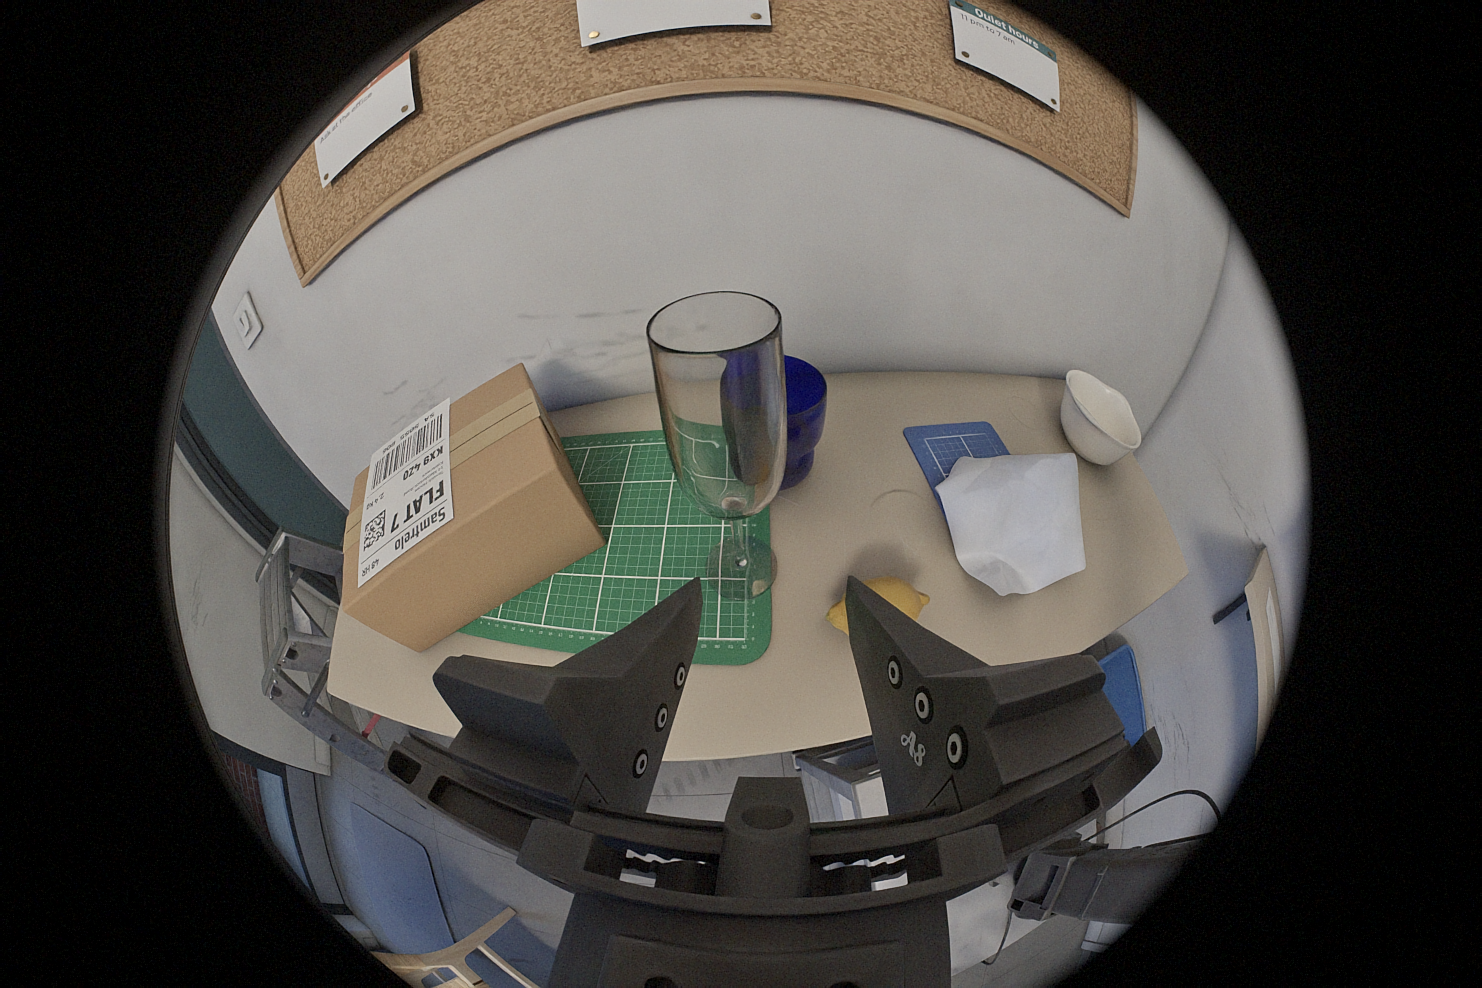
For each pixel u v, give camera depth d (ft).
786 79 0.516
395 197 0.528
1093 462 1.114
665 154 0.745
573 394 1.464
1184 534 1.510
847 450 1.252
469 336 1.127
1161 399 1.548
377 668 0.864
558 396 1.458
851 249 1.054
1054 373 1.485
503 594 0.967
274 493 2.135
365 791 2.141
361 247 0.625
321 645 1.247
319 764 1.942
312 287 0.606
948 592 0.947
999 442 1.230
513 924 1.555
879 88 0.513
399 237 0.685
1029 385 1.446
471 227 0.782
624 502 1.179
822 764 1.625
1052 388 1.440
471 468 0.824
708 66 0.481
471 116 0.427
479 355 1.208
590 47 0.351
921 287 1.167
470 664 0.169
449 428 0.935
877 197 0.879
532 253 0.936
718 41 0.400
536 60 0.336
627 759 0.232
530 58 0.320
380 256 0.703
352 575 0.663
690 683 0.876
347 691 0.791
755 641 0.916
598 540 1.057
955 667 0.213
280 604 1.136
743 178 0.838
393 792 2.278
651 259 1.047
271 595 1.170
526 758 0.170
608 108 0.556
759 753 0.772
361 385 1.110
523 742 0.173
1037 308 1.171
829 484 1.179
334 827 1.468
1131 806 1.204
